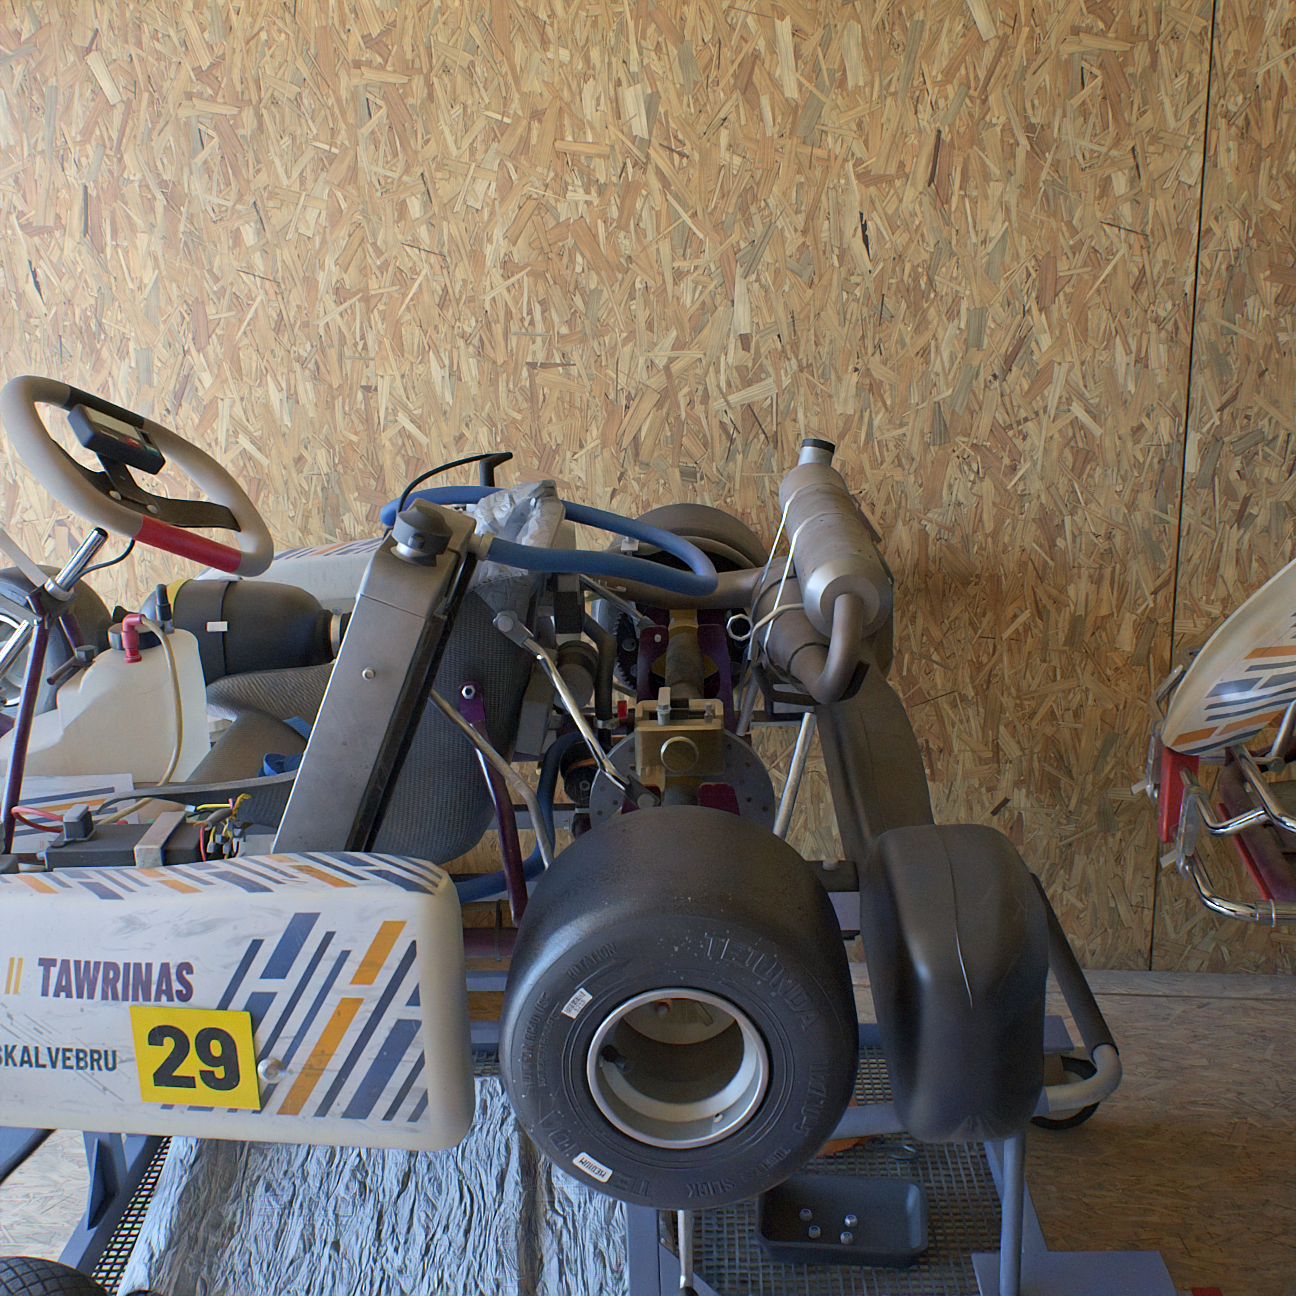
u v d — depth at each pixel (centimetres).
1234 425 244.3
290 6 244.9
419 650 137.9
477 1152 209.5
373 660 131.8
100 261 261.0
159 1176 209.6
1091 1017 179.7
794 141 240.1
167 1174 202.1
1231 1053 248.8
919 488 253.5
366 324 258.5
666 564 225.4
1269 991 266.0
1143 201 236.2
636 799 156.0
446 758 172.7
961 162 237.9
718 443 255.6
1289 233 235.0
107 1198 199.9
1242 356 241.1
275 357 262.1
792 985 119.4
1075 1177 221.0
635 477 259.0
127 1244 214.9
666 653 221.1
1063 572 254.6
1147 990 267.8
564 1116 123.4
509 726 175.5
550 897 128.3
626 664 227.1
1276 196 233.7
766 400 252.5
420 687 132.9
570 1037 121.3
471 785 175.0
